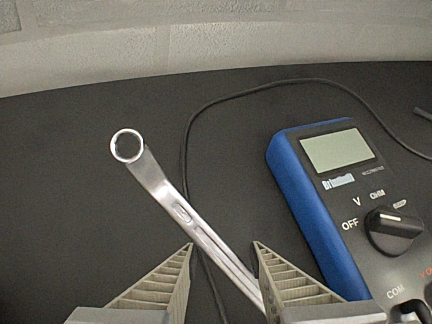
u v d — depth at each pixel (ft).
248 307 0.740
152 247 0.781
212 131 1.002
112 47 1.033
